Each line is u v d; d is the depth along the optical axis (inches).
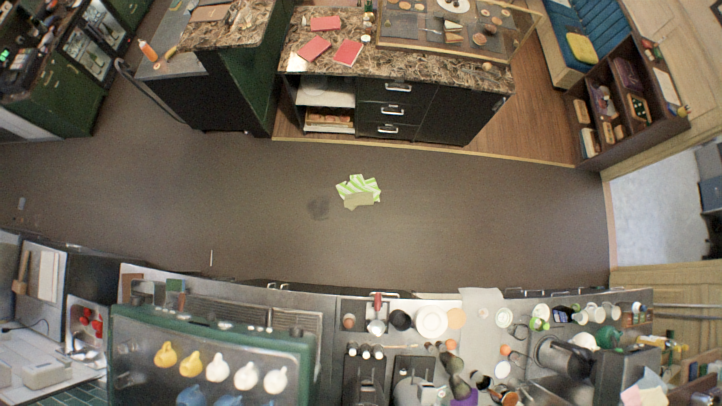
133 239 83.62
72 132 87.55
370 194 87.28
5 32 52.97
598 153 85.17
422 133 83.73
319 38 58.96
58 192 87.24
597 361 29.46
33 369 26.88
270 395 27.17
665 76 53.63
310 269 82.78
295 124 93.90
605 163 83.37
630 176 91.77
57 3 67.18
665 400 19.38
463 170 90.73
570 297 47.19
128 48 104.12
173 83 61.60
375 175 89.90
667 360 48.98
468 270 83.04
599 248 84.54
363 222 86.32
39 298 45.59
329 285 77.72
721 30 35.61
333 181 89.28
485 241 85.20
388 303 47.08
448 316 46.51
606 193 89.59
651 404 20.05
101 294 59.65
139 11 103.25
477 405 42.34
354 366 43.50
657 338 39.22
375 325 44.38
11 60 54.20
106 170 89.68
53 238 82.45
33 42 64.96
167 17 63.01
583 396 31.07
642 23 62.06
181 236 84.34
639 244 84.75
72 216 84.93
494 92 58.13
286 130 93.34
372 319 46.30
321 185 88.93
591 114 94.18
